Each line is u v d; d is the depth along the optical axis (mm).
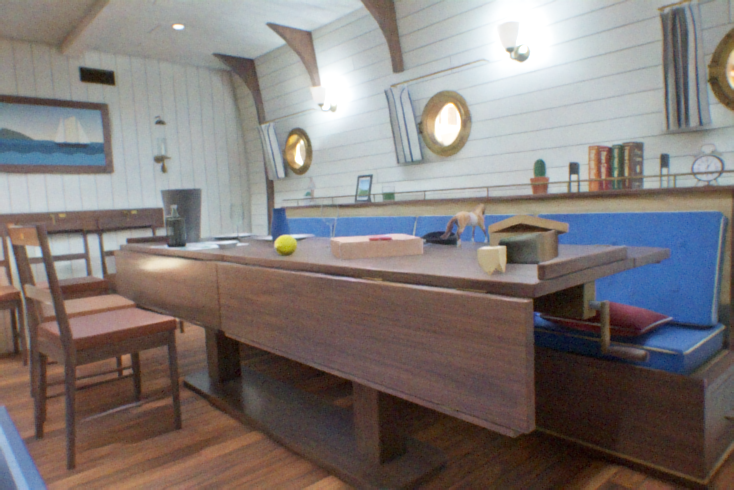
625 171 2055
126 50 3871
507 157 2691
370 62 3307
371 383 1367
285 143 4149
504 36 2420
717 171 1776
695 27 1892
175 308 2368
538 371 1866
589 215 2052
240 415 2223
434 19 2865
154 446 2013
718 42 1948
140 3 3018
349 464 1734
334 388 2555
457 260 1454
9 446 2060
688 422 1510
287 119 4117
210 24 3412
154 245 2767
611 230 1977
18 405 2525
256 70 4263
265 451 1928
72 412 1853
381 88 3286
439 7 2821
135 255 2722
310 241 2511
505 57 2607
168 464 1864
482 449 1865
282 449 1938
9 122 3487
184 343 3564
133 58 4019
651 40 2111
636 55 2163
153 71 4124
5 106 3469
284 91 4062
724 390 1613
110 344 1948
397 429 1760
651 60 2126
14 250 2052
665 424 1559
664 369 1565
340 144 3687
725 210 1777
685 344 1576
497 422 1072
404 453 1791
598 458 1764
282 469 1790
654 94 2136
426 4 2876
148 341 2054
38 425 2130
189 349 3404
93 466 1875
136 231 4084
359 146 3539
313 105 3833
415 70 3052
